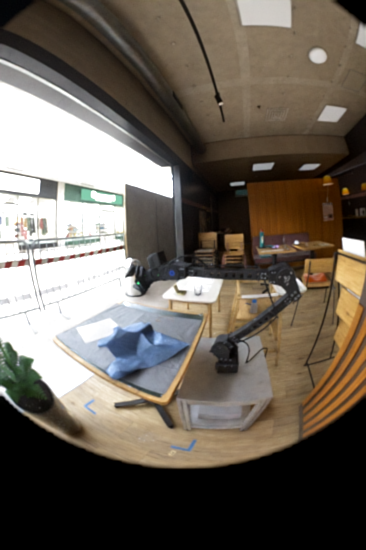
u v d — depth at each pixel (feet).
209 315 4.424
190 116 9.050
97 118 4.766
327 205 9.214
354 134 6.892
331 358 1.667
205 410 1.167
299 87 5.279
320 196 9.467
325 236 9.163
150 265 2.049
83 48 2.487
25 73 1.545
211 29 3.050
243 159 12.223
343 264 1.912
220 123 9.854
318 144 9.548
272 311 1.426
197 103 7.776
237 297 3.214
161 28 2.982
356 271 1.469
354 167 9.756
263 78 5.357
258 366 1.412
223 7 1.935
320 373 1.406
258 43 3.365
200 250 10.548
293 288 1.295
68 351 1.201
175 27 2.982
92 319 2.168
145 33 3.125
